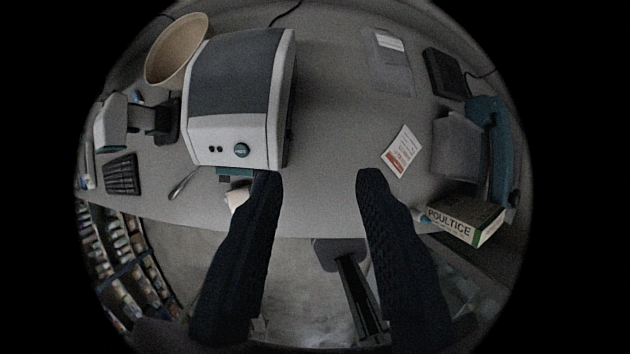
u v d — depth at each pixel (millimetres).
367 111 233
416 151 245
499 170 142
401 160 250
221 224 289
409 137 238
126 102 96
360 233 295
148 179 260
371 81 216
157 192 270
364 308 578
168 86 137
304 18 175
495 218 122
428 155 251
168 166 254
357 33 184
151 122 171
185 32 116
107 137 80
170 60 145
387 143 248
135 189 253
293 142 249
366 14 163
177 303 1624
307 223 288
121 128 102
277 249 1331
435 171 242
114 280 623
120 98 82
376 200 53
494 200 159
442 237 580
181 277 1503
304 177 265
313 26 182
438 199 277
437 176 263
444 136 205
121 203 278
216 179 264
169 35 99
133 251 1034
